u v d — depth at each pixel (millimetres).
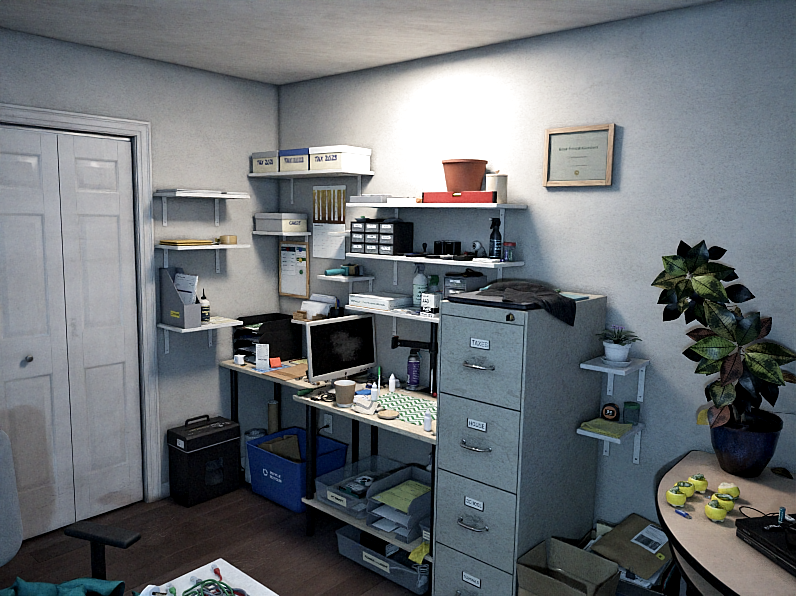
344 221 3677
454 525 2447
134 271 3415
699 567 1642
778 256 2251
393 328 3494
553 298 2344
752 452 2156
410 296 3318
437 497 2492
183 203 3561
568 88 2716
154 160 3408
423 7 2435
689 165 2421
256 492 3714
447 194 2878
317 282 3884
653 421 2594
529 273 2914
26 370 3054
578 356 2500
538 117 2819
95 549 1924
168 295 3439
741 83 2283
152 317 3472
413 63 3256
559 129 2735
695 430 2488
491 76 2960
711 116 2357
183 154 3532
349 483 3331
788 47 2180
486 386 2295
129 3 2450
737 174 2316
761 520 1788
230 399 3929
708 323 2198
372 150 3493
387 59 3256
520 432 2216
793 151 2195
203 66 3485
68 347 3192
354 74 3535
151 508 3506
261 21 2649
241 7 2474
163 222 3476
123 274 3370
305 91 3812
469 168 2862
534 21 2584
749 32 2253
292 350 3912
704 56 2356
